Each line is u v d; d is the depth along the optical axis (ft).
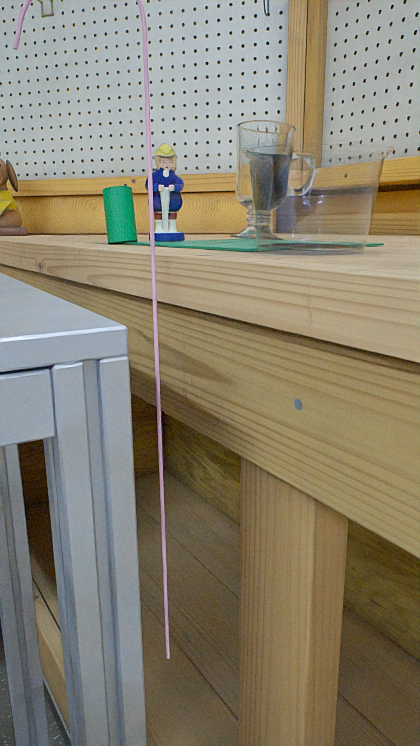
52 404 0.898
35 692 2.465
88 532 0.974
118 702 1.114
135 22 3.793
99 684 1.059
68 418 0.909
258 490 1.435
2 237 3.509
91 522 0.973
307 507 1.276
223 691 3.560
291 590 1.377
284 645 1.439
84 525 0.967
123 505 0.998
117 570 1.022
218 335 1.325
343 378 0.997
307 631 1.350
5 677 4.212
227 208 3.878
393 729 3.283
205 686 3.598
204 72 3.736
